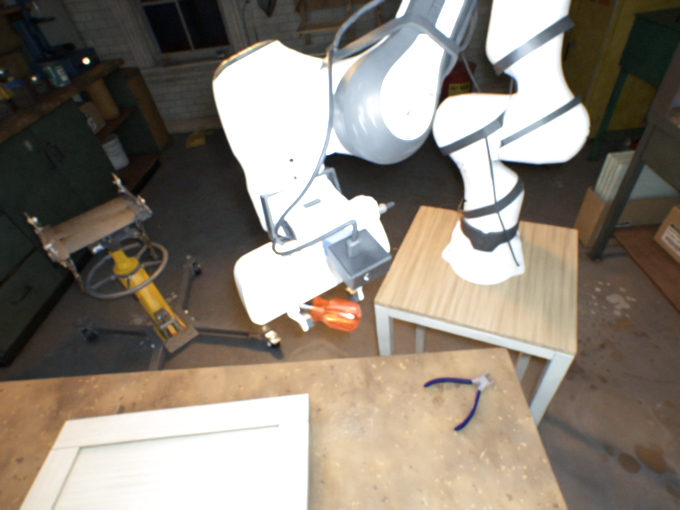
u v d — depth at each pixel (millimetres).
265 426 640
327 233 297
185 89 3746
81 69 2641
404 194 2681
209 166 3358
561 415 1445
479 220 754
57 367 1888
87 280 1561
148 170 3200
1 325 1835
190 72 3616
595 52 2569
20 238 1969
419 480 584
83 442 651
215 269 2308
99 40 3451
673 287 1601
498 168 720
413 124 329
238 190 2985
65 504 587
